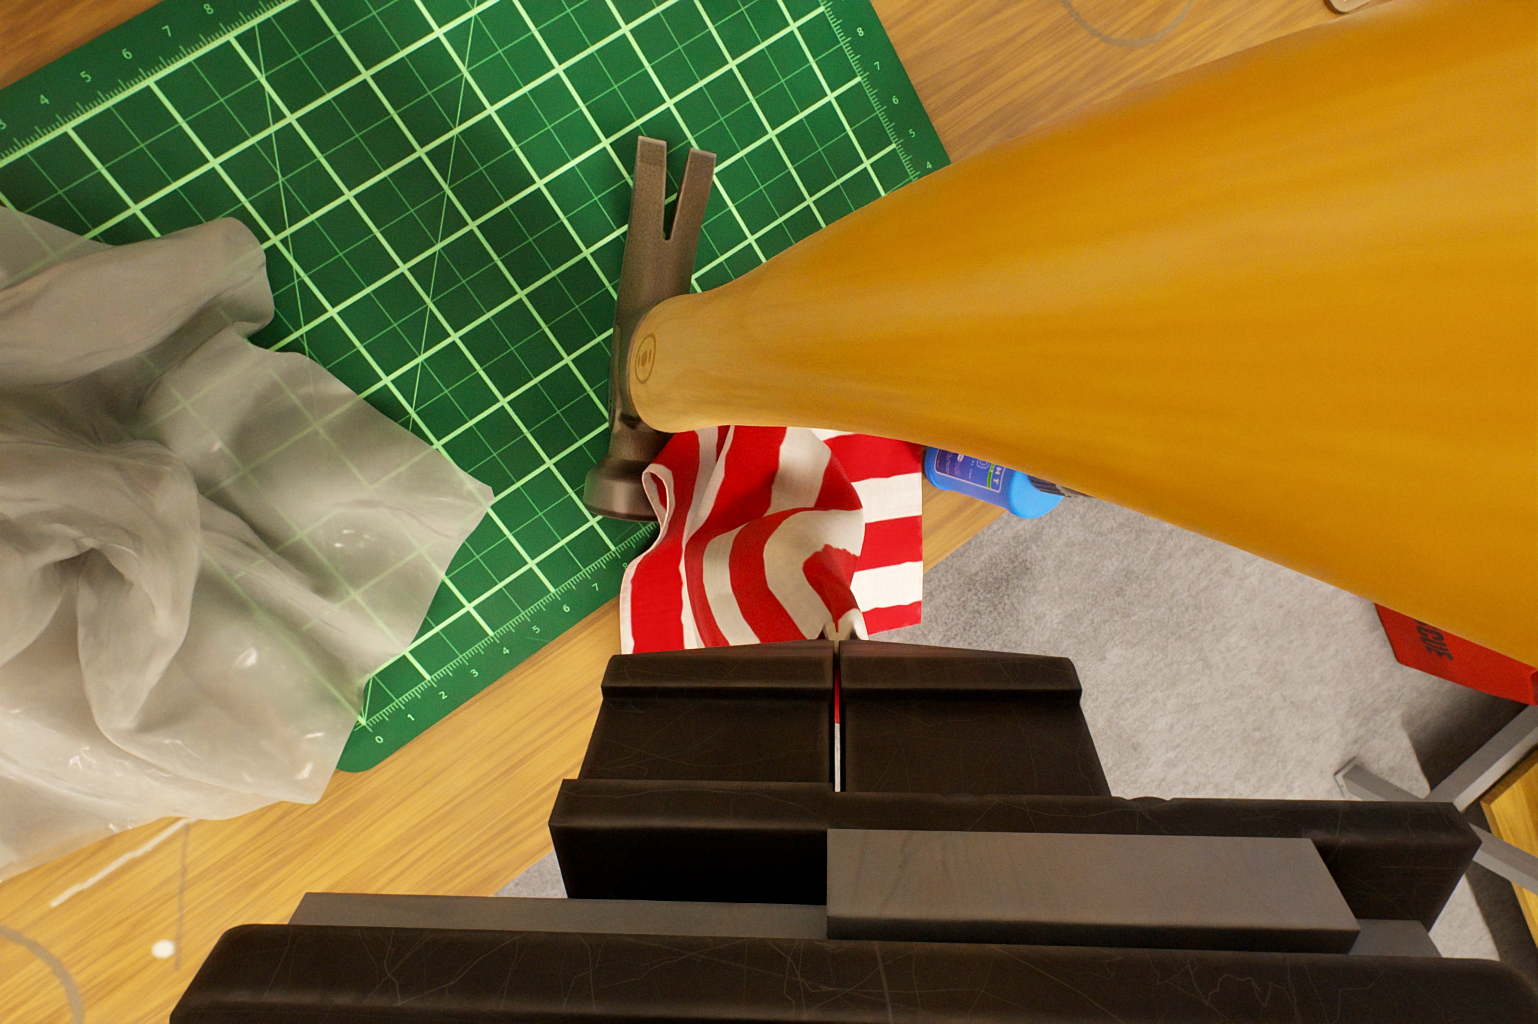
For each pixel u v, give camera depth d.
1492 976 0.061
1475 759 1.632
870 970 0.063
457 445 0.283
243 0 0.245
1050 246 0.054
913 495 0.336
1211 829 0.072
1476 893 1.945
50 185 0.240
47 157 0.239
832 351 0.091
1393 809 0.073
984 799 0.076
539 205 0.277
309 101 0.254
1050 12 0.317
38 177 0.239
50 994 0.281
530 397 0.287
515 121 0.270
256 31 0.247
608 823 0.075
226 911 0.292
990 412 0.063
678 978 0.063
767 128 0.293
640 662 0.095
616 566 0.305
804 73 0.293
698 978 0.063
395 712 0.293
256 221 0.256
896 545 0.337
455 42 0.262
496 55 0.266
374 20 0.255
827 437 0.317
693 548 0.271
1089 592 1.492
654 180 0.270
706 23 0.281
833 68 0.295
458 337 0.277
